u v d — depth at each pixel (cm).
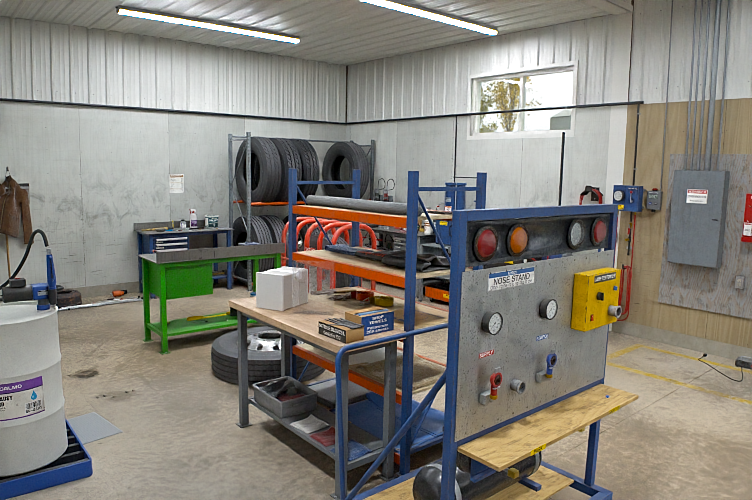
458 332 212.6
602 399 267.9
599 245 272.4
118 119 778.0
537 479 304.1
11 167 701.4
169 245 785.1
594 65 658.6
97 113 759.6
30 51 700.3
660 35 597.5
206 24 695.7
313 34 775.6
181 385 473.8
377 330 320.6
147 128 804.7
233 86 882.4
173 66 817.5
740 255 550.5
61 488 313.5
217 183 882.6
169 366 518.2
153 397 447.0
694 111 568.5
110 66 764.4
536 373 248.5
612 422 417.4
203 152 862.3
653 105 607.9
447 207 781.3
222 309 732.6
